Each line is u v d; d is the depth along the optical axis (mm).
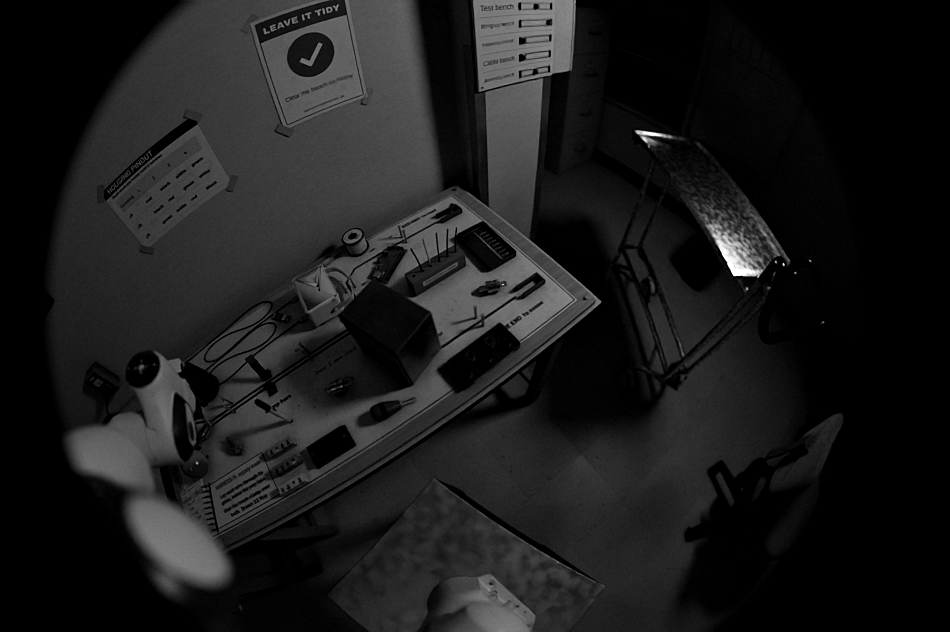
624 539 1064
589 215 2098
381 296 620
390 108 735
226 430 636
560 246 1959
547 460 1310
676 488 1143
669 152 998
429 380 681
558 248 1951
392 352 553
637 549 1025
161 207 516
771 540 578
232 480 569
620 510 1141
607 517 1134
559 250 1942
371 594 501
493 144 915
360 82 635
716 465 1102
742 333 1507
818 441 532
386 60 627
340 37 522
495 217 931
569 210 2135
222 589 92
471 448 1373
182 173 508
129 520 76
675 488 1144
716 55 1064
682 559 944
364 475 596
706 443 1226
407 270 848
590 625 857
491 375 676
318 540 1159
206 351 759
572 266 1868
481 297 783
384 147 812
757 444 1150
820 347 1296
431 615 351
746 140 1256
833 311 1126
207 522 506
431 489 630
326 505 1254
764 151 1183
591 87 1840
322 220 855
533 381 1248
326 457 585
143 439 299
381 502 1260
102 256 451
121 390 669
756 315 1556
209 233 650
